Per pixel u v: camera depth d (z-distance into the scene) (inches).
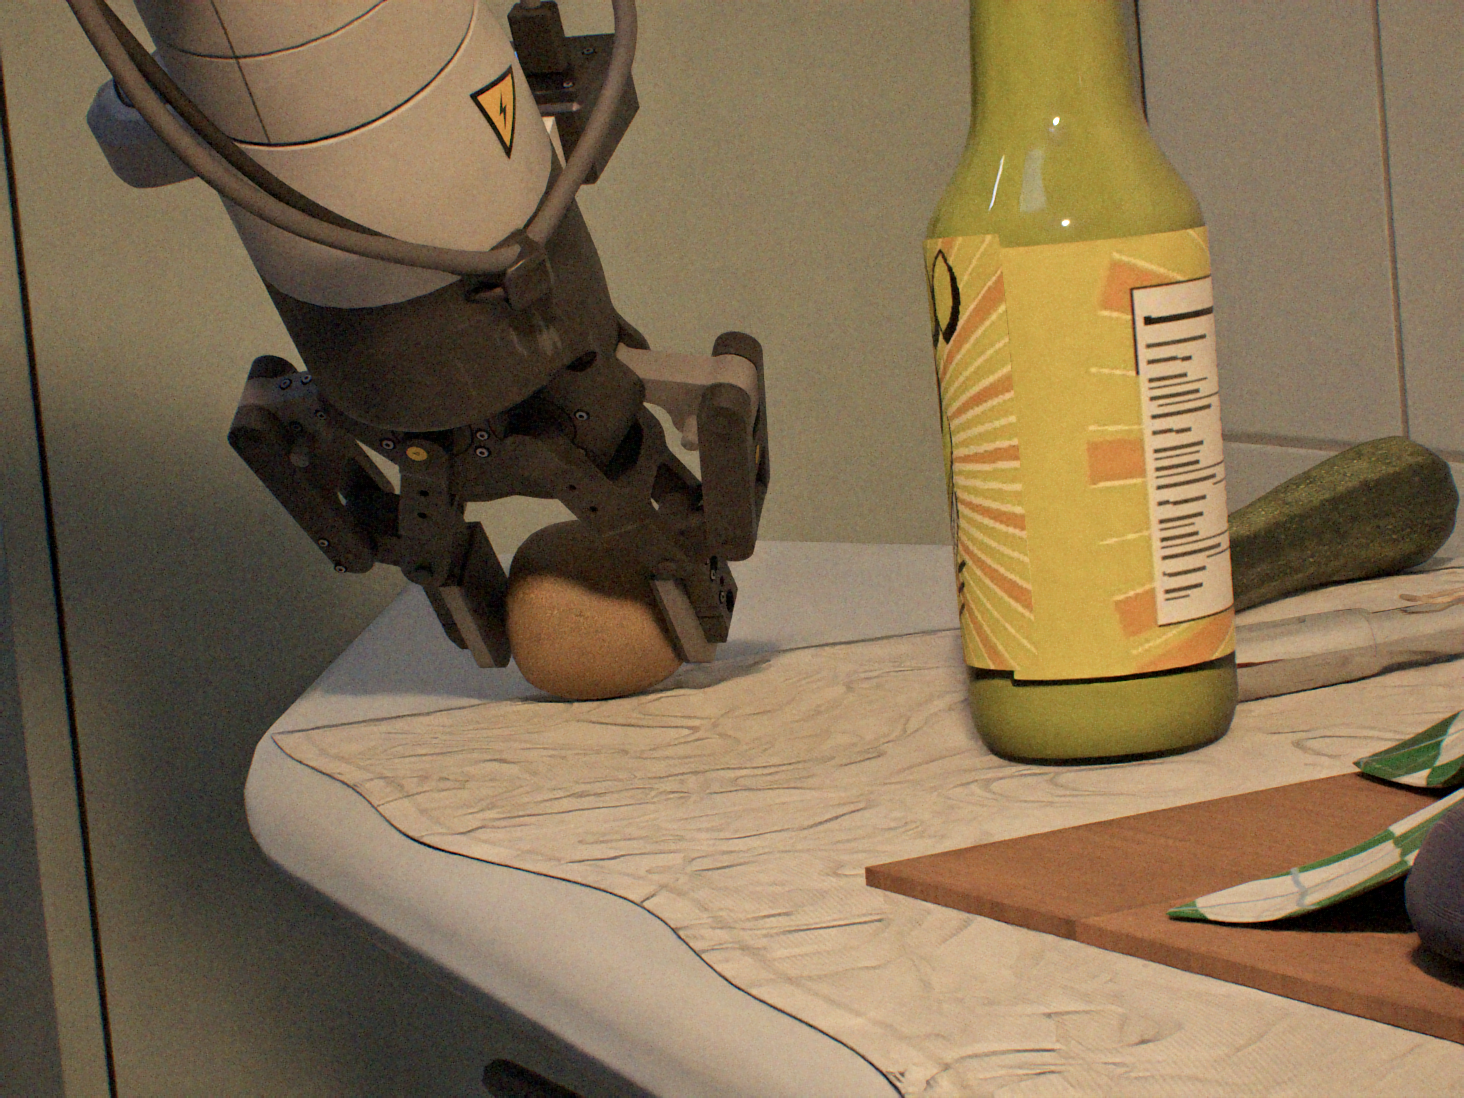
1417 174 57.18
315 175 33.67
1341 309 59.79
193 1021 60.41
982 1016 24.90
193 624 59.97
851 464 63.64
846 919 28.28
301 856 36.03
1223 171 62.83
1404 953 24.93
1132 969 25.85
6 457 58.86
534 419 37.08
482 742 38.27
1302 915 26.32
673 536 38.38
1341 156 59.21
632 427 38.48
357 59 32.89
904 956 26.87
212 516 59.95
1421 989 23.93
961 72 63.84
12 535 58.98
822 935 27.80
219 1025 60.56
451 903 31.63
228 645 60.18
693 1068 26.09
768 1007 25.95
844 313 63.41
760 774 34.95
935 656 41.33
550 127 38.06
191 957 60.33
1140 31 64.96
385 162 33.66
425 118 33.62
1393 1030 23.62
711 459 37.21
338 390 36.07
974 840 30.88
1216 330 63.74
